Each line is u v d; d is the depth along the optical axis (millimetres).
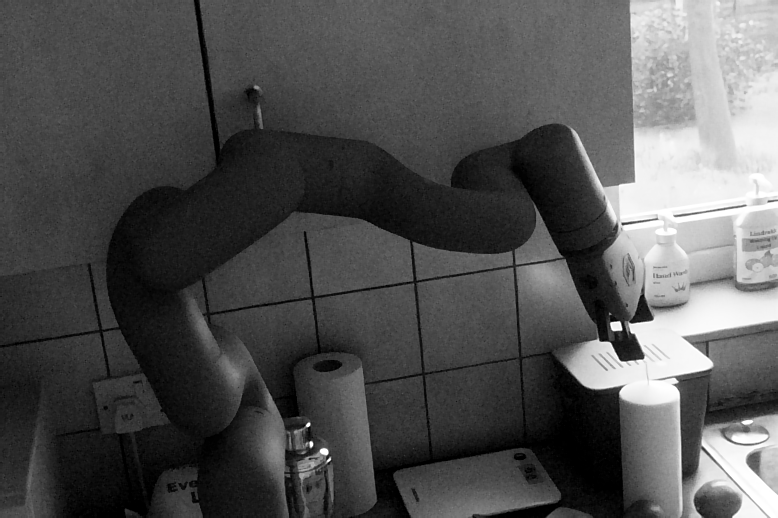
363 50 1427
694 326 2001
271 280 1822
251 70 1409
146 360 1342
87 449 1847
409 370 1909
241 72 1408
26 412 1645
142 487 1862
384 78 1442
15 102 1370
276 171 1238
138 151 1413
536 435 1987
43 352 1789
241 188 1232
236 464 1369
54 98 1377
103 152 1406
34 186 1402
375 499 1864
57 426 1827
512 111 1484
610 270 1408
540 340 1936
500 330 1918
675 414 1687
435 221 1302
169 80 1395
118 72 1382
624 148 1526
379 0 1413
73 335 1792
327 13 1406
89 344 1798
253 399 1483
